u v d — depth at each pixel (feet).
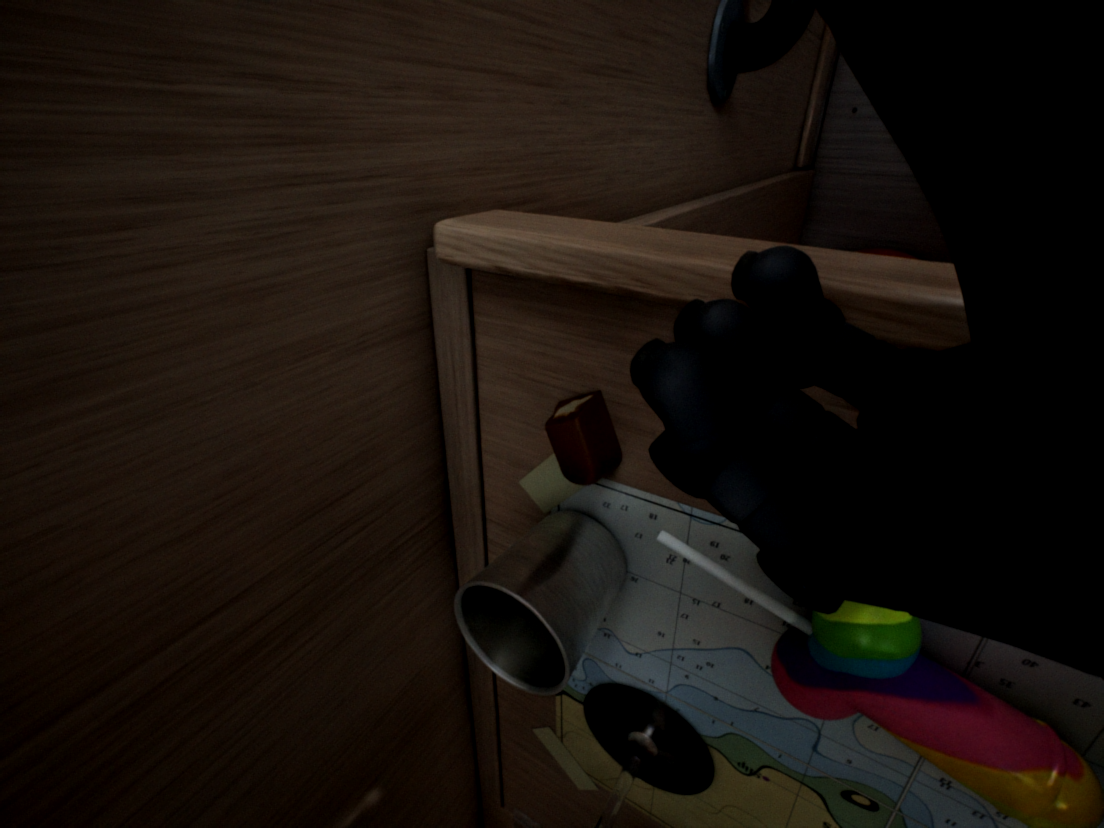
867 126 2.555
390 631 0.844
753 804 0.781
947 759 0.477
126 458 0.460
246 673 0.628
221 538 0.555
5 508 0.401
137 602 0.500
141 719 0.535
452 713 1.095
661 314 0.547
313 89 0.511
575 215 0.984
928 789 0.608
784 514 0.247
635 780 0.922
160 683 0.541
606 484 0.679
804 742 0.679
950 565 0.177
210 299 0.483
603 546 0.681
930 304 0.368
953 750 0.472
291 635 0.672
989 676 0.517
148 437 0.470
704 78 1.331
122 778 0.535
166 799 0.584
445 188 0.692
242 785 0.669
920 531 0.194
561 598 0.596
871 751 0.628
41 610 0.438
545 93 0.813
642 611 0.739
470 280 0.674
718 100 1.422
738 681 0.697
